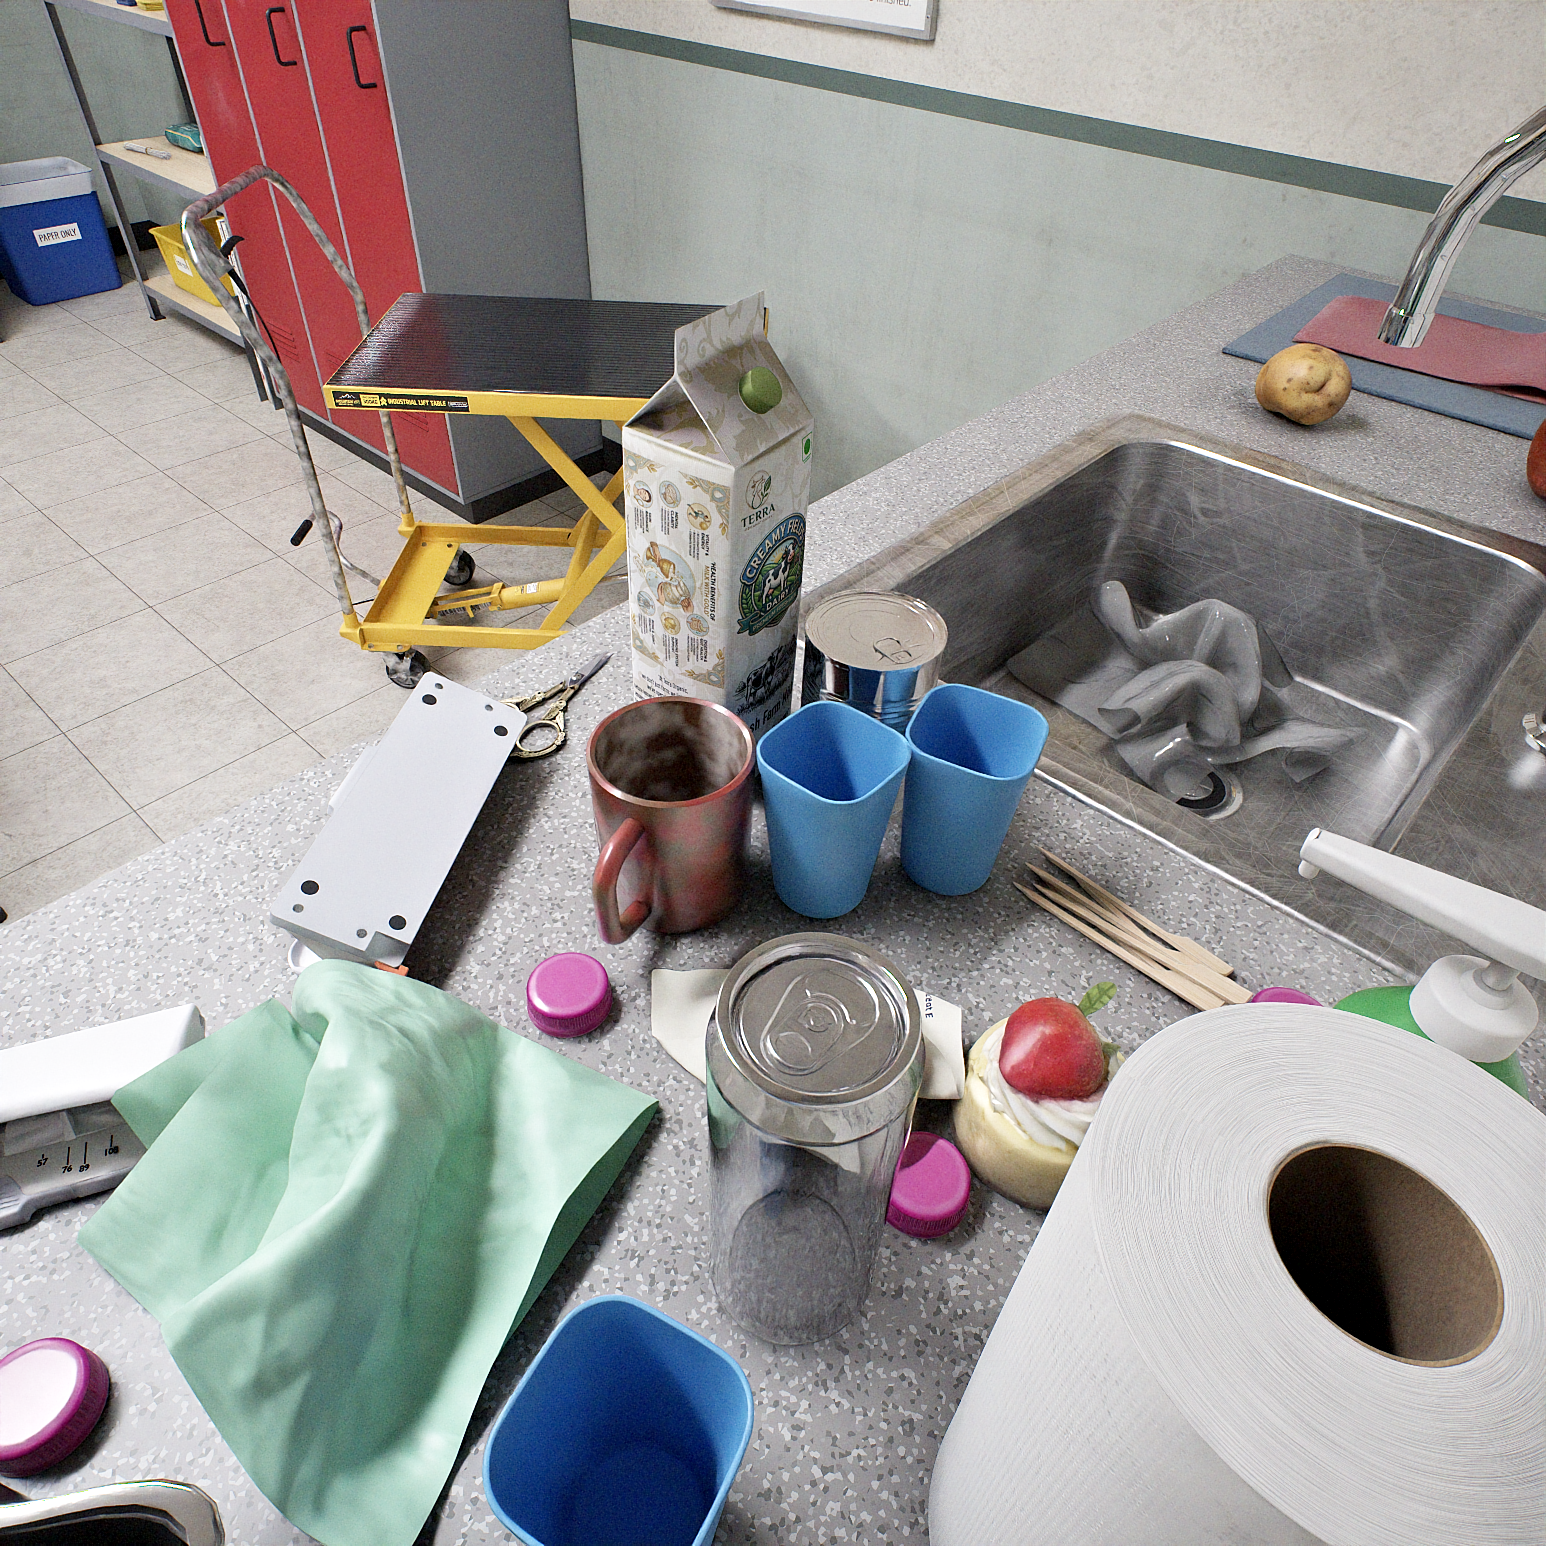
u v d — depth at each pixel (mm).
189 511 2639
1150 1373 184
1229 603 1024
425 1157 397
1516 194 1307
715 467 474
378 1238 367
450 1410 373
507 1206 427
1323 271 1404
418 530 2345
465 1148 442
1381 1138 216
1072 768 642
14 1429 354
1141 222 1622
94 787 1898
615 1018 502
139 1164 412
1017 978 526
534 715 668
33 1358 371
